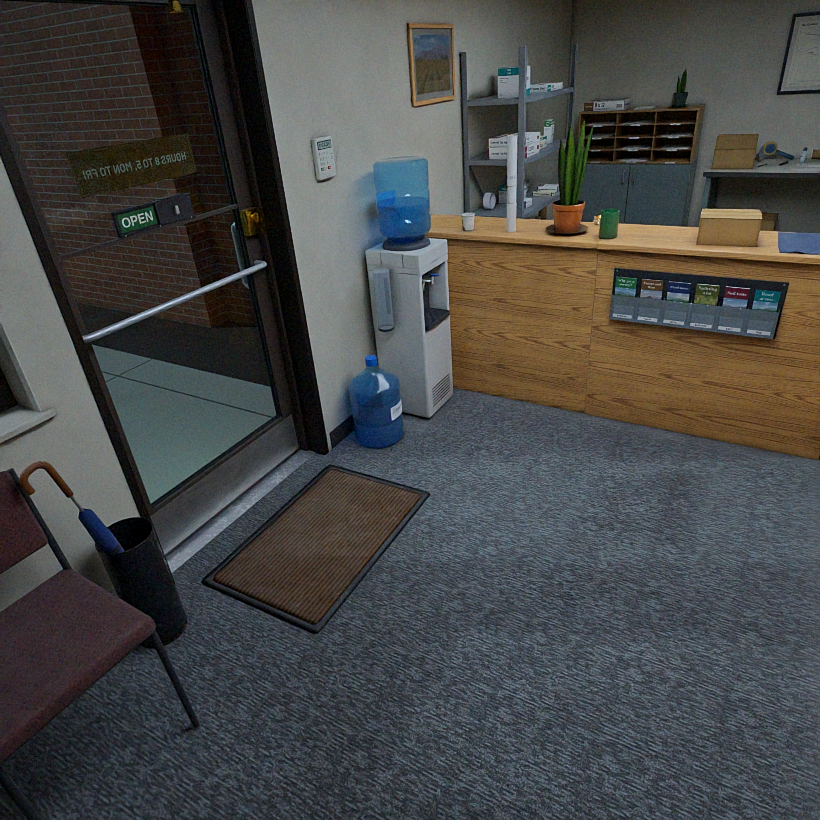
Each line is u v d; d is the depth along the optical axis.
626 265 2.837
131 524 2.083
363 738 1.802
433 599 2.251
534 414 3.361
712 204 5.103
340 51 2.647
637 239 2.832
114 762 1.793
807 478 2.708
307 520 2.690
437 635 2.108
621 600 2.184
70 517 1.965
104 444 2.020
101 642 1.569
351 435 3.306
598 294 2.970
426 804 1.629
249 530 2.671
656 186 5.007
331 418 3.141
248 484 2.895
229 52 2.270
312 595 2.300
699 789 1.613
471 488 2.820
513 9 4.046
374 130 2.974
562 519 2.587
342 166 2.814
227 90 2.342
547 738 1.763
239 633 2.178
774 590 2.174
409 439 3.228
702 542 2.408
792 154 4.718
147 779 1.742
